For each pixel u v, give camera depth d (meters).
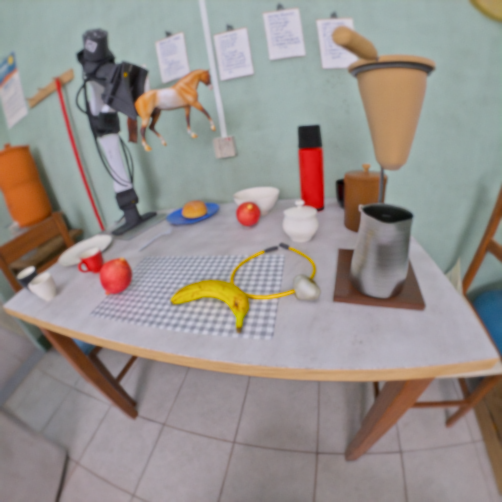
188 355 0.303
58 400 0.938
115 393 0.780
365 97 0.235
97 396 0.975
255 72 0.653
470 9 0.340
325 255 0.474
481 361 0.198
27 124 0.907
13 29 0.607
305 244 0.528
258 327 0.331
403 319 0.290
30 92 0.801
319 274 0.421
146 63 0.687
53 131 0.906
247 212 0.613
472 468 0.432
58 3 0.545
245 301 0.353
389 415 0.377
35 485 0.444
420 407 0.570
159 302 0.415
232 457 0.708
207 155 0.847
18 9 0.547
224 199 0.930
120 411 0.832
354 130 0.684
